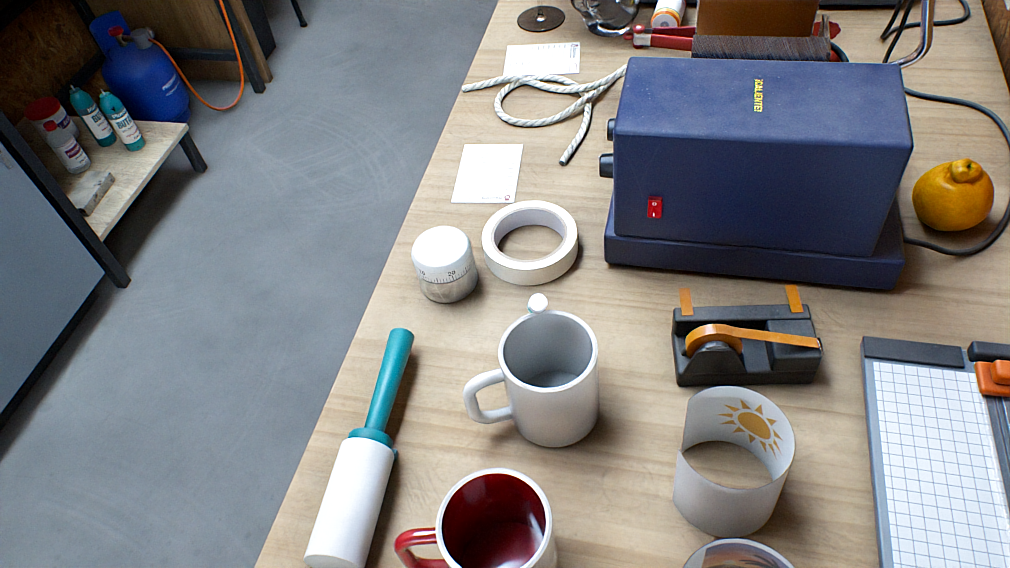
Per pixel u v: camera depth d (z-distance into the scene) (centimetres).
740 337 64.4
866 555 57.4
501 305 77.3
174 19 242.5
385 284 81.0
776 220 68.6
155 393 174.6
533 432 64.6
